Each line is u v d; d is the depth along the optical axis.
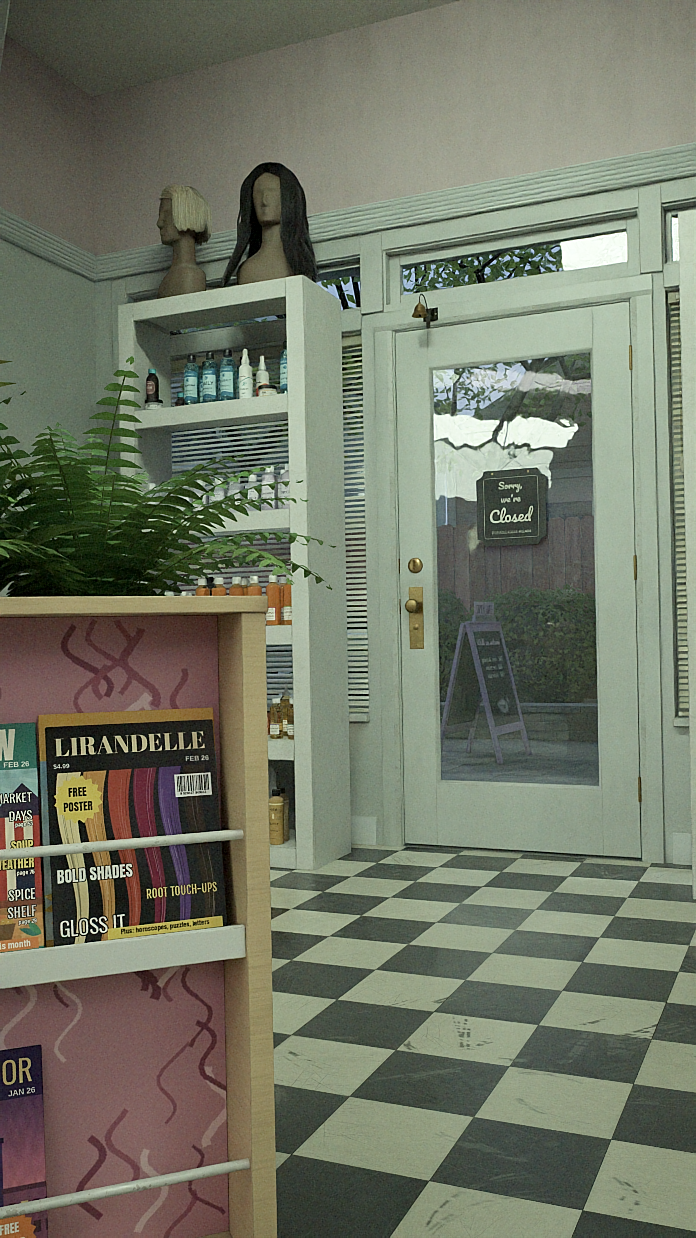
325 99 4.410
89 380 4.817
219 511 1.378
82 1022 1.314
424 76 4.240
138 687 1.345
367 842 4.323
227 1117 1.379
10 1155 1.256
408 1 4.181
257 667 1.288
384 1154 1.740
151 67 4.631
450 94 4.197
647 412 3.886
